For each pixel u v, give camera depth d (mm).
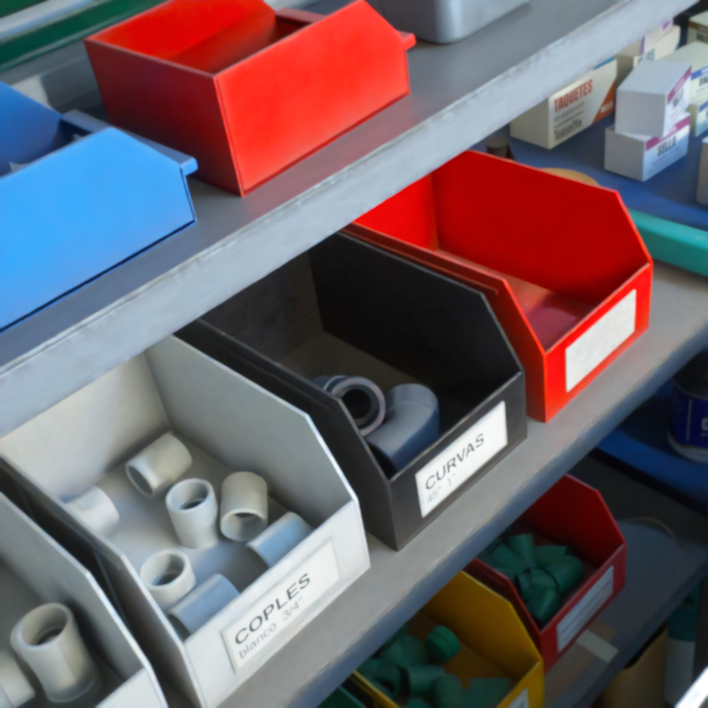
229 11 561
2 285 411
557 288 915
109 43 514
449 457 710
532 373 771
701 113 1099
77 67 572
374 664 1013
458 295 747
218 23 559
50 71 563
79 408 769
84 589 593
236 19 567
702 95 1096
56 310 428
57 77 566
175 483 794
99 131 418
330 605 686
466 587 982
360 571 700
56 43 612
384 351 865
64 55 576
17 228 407
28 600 723
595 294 886
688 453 1211
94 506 744
